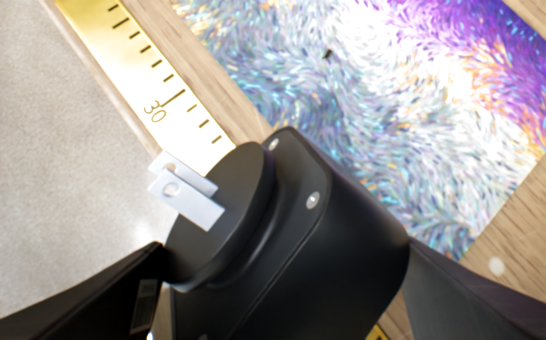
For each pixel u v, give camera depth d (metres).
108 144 0.950
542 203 0.232
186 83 0.233
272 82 0.239
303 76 0.243
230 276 0.112
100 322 0.086
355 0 0.269
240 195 0.115
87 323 0.081
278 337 0.101
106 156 0.940
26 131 0.939
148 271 0.112
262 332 0.100
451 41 0.266
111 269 0.098
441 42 0.264
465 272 0.096
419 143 0.236
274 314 0.101
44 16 1.054
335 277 0.105
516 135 0.245
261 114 0.231
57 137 0.943
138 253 0.111
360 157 0.228
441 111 0.245
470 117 0.246
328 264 0.105
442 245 0.215
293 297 0.102
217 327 0.104
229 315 0.104
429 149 0.235
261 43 0.248
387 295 0.110
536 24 0.281
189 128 0.223
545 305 0.078
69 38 0.236
